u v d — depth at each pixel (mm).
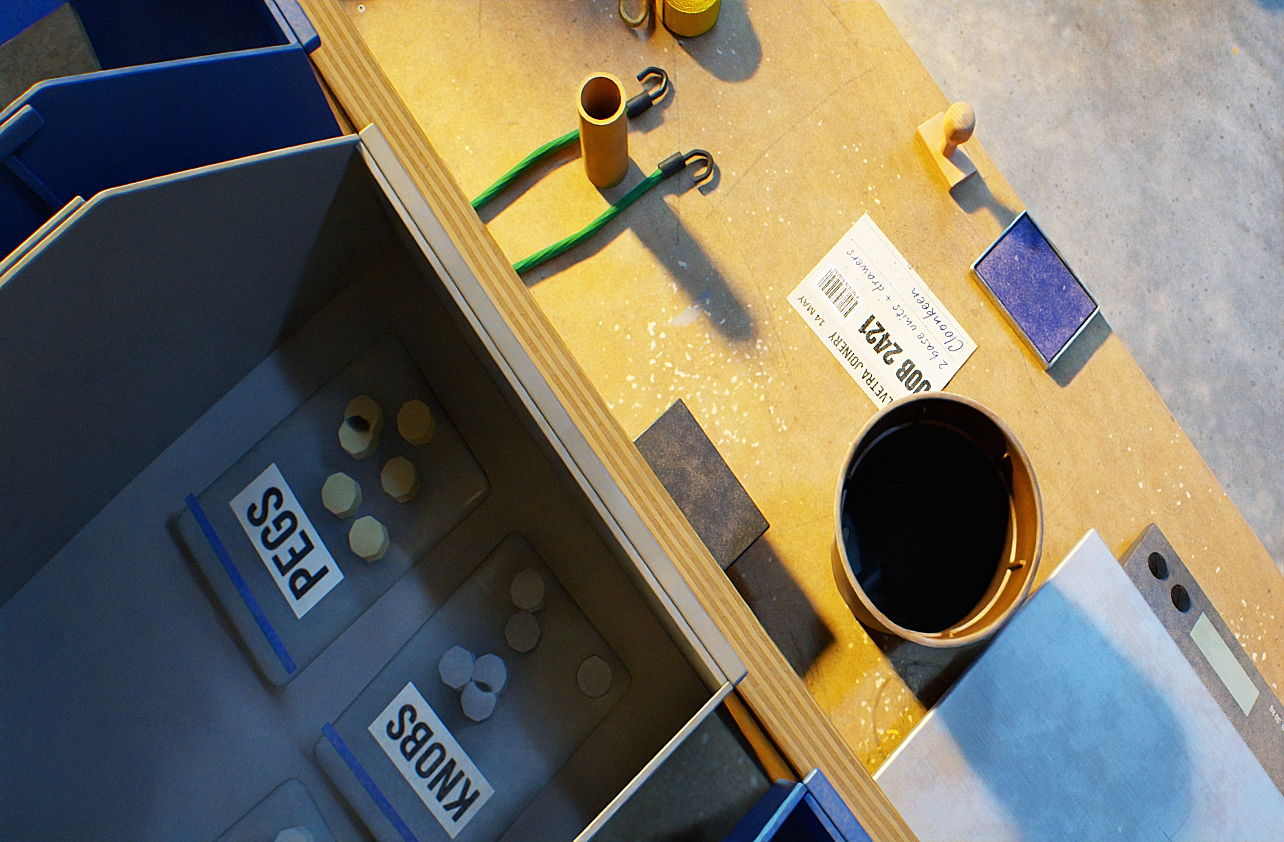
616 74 945
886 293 986
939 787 875
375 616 335
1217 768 951
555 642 351
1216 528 1047
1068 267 1034
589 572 358
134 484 317
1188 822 934
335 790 322
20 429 253
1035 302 1019
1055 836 897
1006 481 861
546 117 920
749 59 986
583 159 901
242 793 313
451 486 337
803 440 941
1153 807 927
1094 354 1040
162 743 307
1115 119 2159
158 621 313
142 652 310
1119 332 2078
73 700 300
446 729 324
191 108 273
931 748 878
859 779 364
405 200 298
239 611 322
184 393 310
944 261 1009
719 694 299
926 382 983
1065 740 913
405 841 326
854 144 1003
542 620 351
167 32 341
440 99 894
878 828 363
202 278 279
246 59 279
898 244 999
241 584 311
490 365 323
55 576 304
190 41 344
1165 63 2221
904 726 925
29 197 243
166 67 255
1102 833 909
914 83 1032
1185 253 2154
